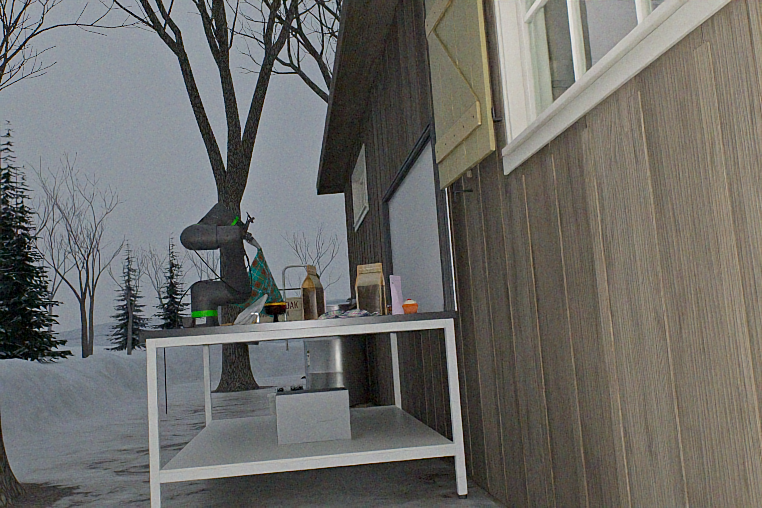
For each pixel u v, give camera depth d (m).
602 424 1.765
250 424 4.101
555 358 2.059
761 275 1.140
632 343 1.587
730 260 1.207
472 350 3.012
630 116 1.526
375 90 5.633
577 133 1.822
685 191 1.344
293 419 3.213
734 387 1.226
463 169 2.644
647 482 1.552
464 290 3.095
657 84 1.423
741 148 1.173
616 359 1.670
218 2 10.374
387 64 4.910
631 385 1.602
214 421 4.404
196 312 3.561
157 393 2.786
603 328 1.715
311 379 6.369
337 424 3.235
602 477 1.782
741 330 1.188
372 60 5.267
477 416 2.987
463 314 3.136
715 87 1.233
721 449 1.273
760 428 1.162
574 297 1.898
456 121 2.702
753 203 1.150
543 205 2.090
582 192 1.810
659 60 1.411
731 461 1.246
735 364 1.209
